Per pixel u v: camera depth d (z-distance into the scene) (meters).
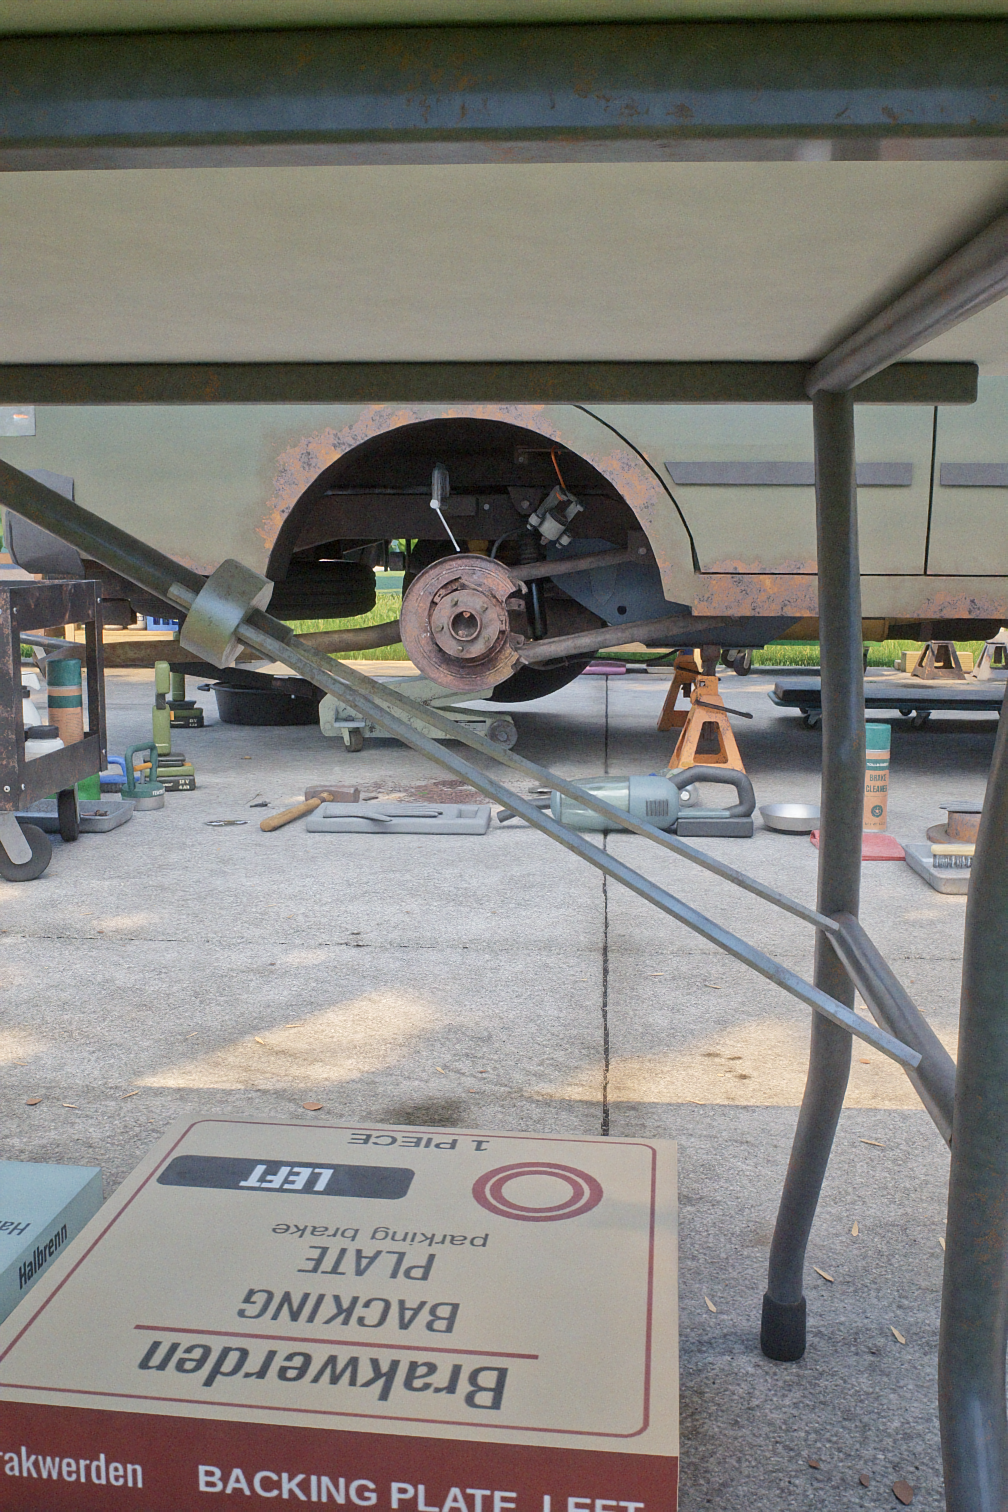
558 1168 0.938
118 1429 0.673
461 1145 0.973
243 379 0.928
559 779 0.710
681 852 0.730
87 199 0.480
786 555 2.978
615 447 2.947
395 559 3.516
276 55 0.315
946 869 2.495
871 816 2.830
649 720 4.572
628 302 0.685
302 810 2.926
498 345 0.841
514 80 0.312
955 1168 0.503
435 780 3.412
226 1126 1.001
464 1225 0.859
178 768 3.235
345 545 4.342
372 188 0.464
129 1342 0.729
